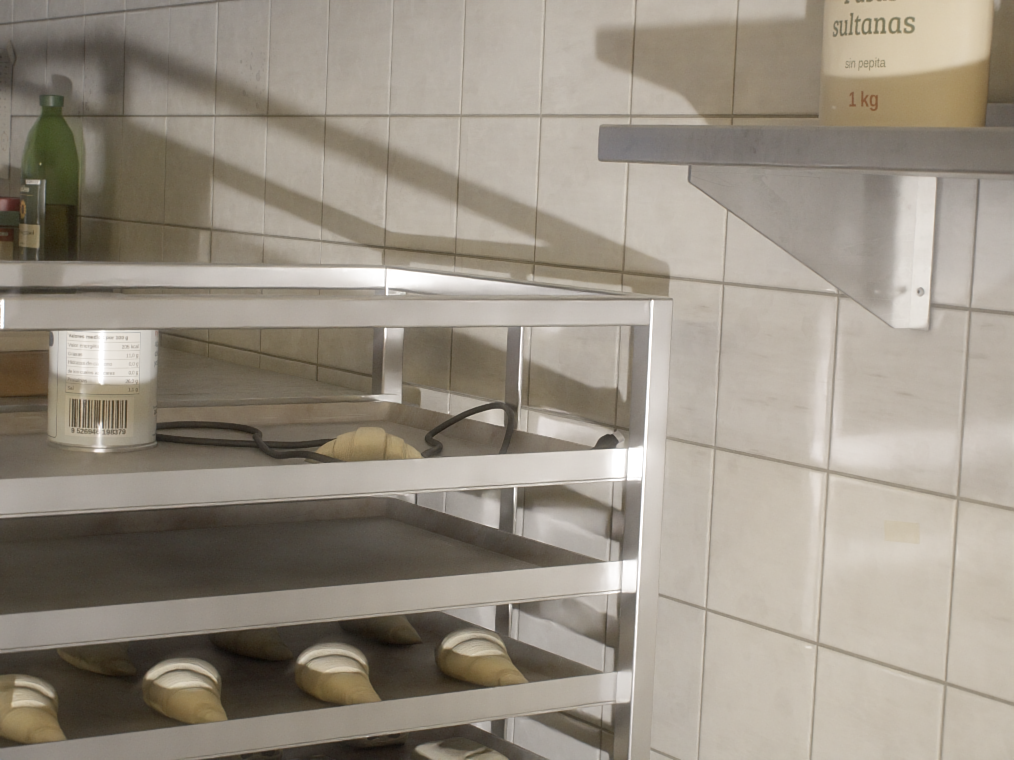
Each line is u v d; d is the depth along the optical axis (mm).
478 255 2188
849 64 1466
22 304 1448
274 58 2561
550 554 1893
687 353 1899
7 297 1443
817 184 1584
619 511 1992
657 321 1768
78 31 3081
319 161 2470
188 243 2777
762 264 1809
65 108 3130
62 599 1665
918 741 1663
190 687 1677
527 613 2124
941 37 1409
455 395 2232
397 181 2321
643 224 1950
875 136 1295
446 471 1694
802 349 1769
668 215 1918
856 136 1309
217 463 1770
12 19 3309
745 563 1837
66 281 1935
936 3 1409
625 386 1977
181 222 2794
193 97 2754
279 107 2554
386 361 2141
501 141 2146
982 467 1601
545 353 2087
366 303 1605
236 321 1544
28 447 1817
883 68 1438
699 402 1886
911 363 1661
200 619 1582
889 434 1683
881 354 1689
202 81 2731
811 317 1759
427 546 1979
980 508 1603
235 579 1783
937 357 1637
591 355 2022
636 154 1499
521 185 2118
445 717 1720
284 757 1944
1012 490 1576
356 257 2402
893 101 1435
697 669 1898
